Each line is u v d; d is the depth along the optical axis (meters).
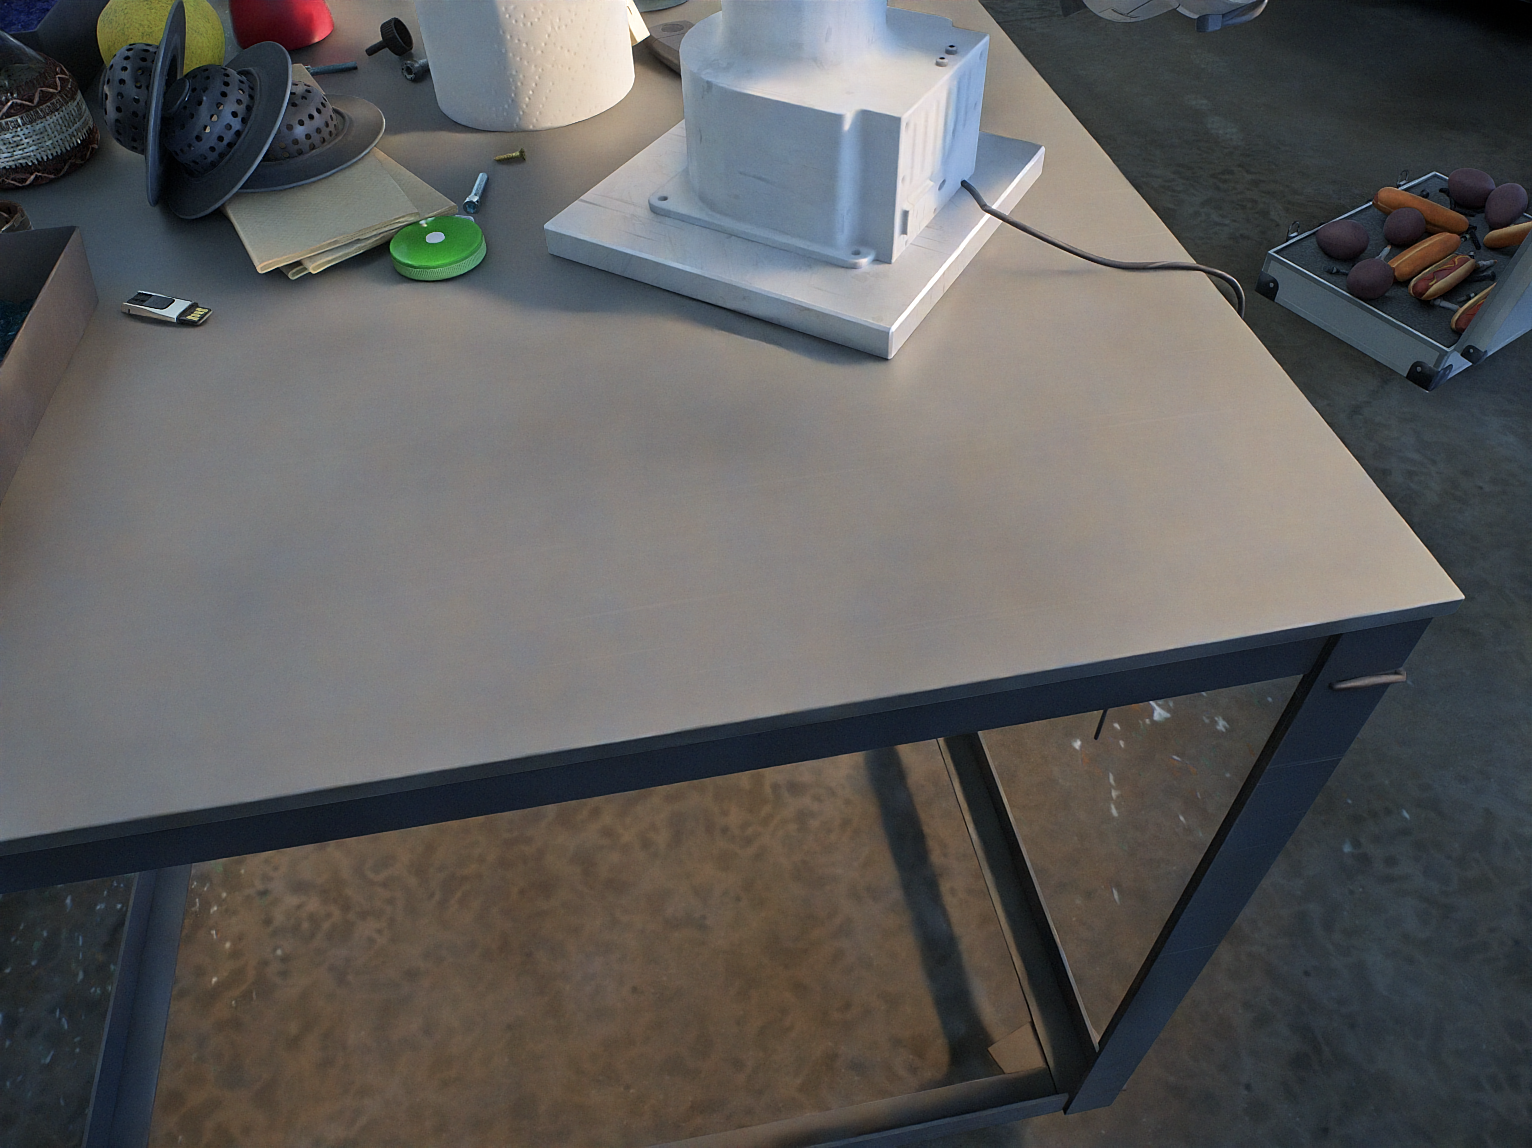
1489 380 1.607
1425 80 2.280
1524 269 1.405
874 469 0.473
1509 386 1.597
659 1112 0.960
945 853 1.121
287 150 0.627
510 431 0.496
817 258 0.550
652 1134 0.948
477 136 0.688
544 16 0.643
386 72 0.758
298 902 1.101
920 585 0.428
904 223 0.534
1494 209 1.735
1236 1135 0.934
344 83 0.748
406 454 0.487
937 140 0.536
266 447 0.493
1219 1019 1.001
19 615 0.429
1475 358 1.510
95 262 0.603
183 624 0.424
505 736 0.386
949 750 1.110
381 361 0.533
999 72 0.732
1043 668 0.400
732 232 0.566
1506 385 1.599
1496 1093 0.948
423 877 1.117
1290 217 1.920
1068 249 0.561
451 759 0.380
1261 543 0.439
